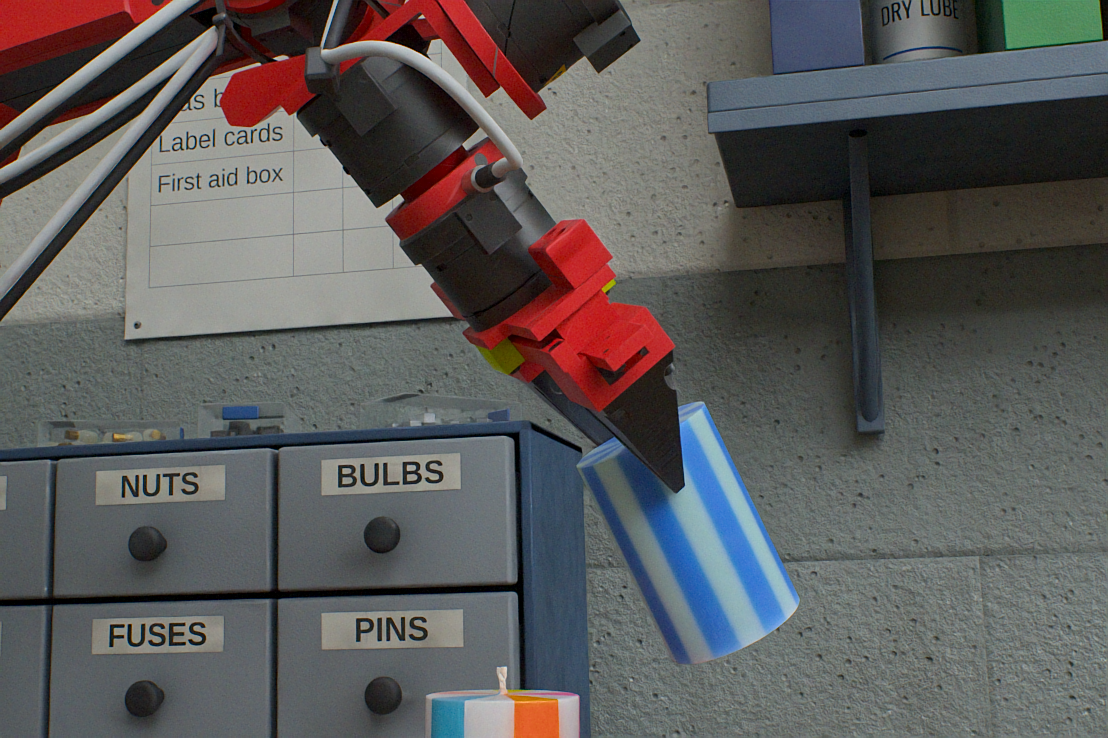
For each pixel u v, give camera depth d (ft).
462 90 1.580
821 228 3.335
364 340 3.542
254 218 3.636
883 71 2.624
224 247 3.642
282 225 3.616
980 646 3.119
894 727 3.125
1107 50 2.541
